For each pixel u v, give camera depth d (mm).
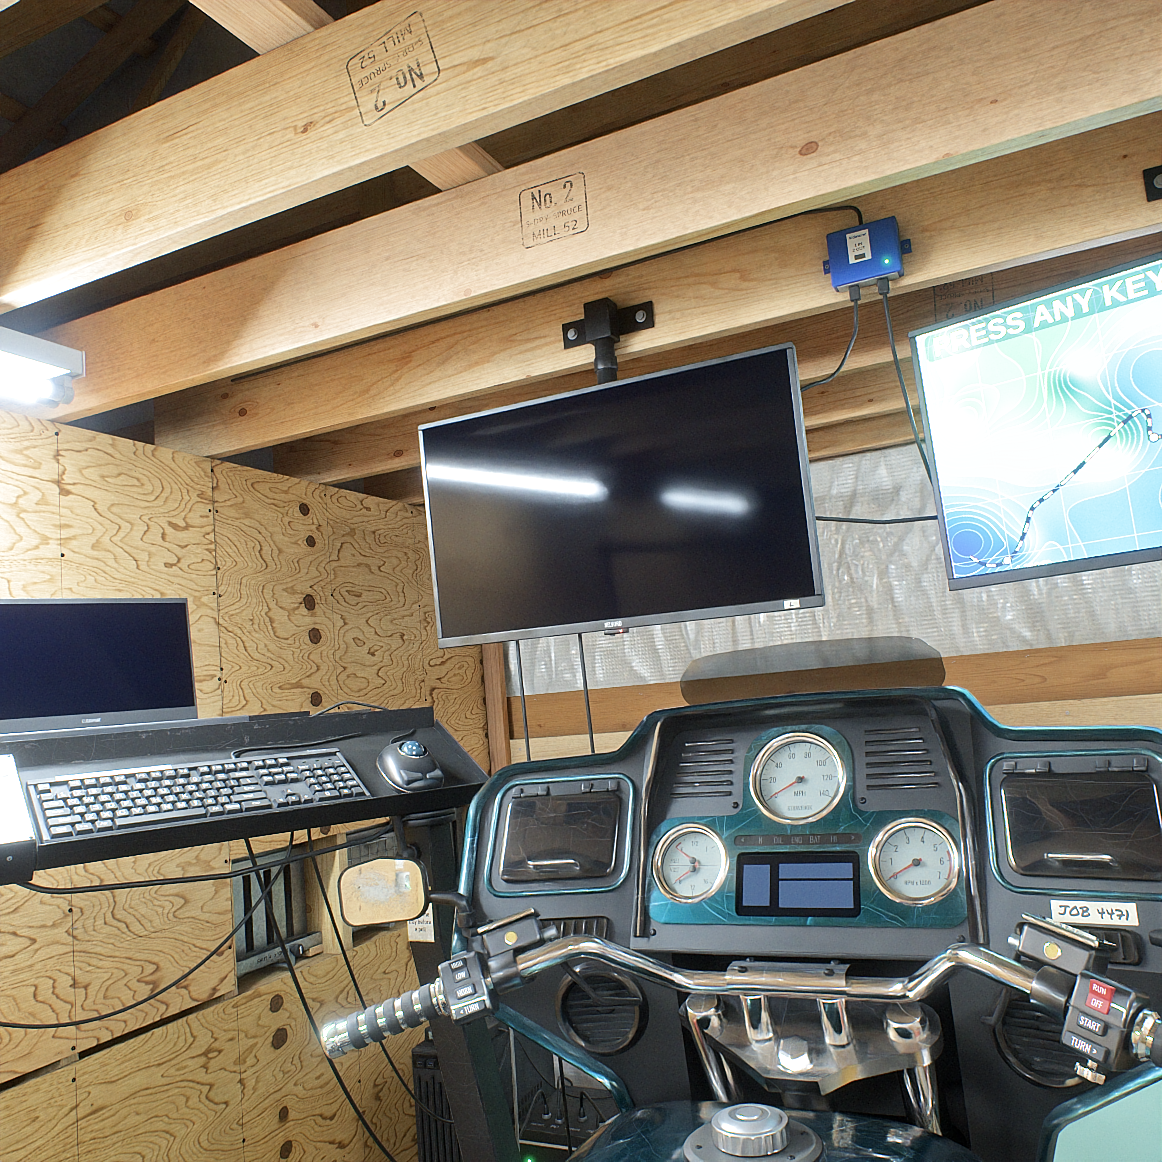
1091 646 2655
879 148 1317
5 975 1779
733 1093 1234
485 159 1578
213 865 2231
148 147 1327
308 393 2239
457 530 1891
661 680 3215
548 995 1299
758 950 1206
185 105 1302
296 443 2774
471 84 1109
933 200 1680
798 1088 1102
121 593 2103
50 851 1256
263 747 1595
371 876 1338
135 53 4476
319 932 2618
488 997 1102
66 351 1632
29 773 1393
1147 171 1539
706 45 1015
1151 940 1006
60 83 4387
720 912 1245
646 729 1411
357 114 1177
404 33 1154
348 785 1530
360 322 1672
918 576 2873
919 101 1299
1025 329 1539
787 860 1247
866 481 2959
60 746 1434
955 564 1613
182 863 2156
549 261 1522
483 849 1384
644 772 1388
